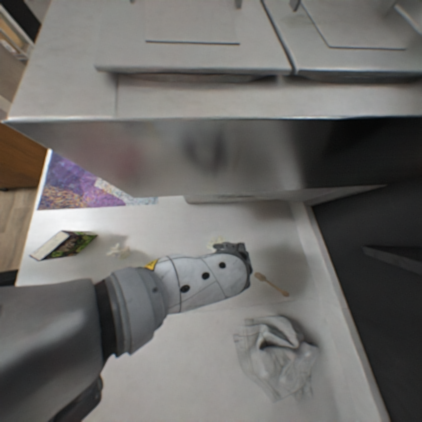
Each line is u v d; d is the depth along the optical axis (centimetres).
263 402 25.1
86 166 8.8
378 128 7.3
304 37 7.2
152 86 6.4
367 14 8.2
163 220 34.0
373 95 7.0
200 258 11.8
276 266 32.3
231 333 27.9
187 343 27.1
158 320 7.5
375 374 23.1
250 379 25.9
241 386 25.6
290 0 8.1
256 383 25.7
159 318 7.5
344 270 26.1
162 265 10.0
